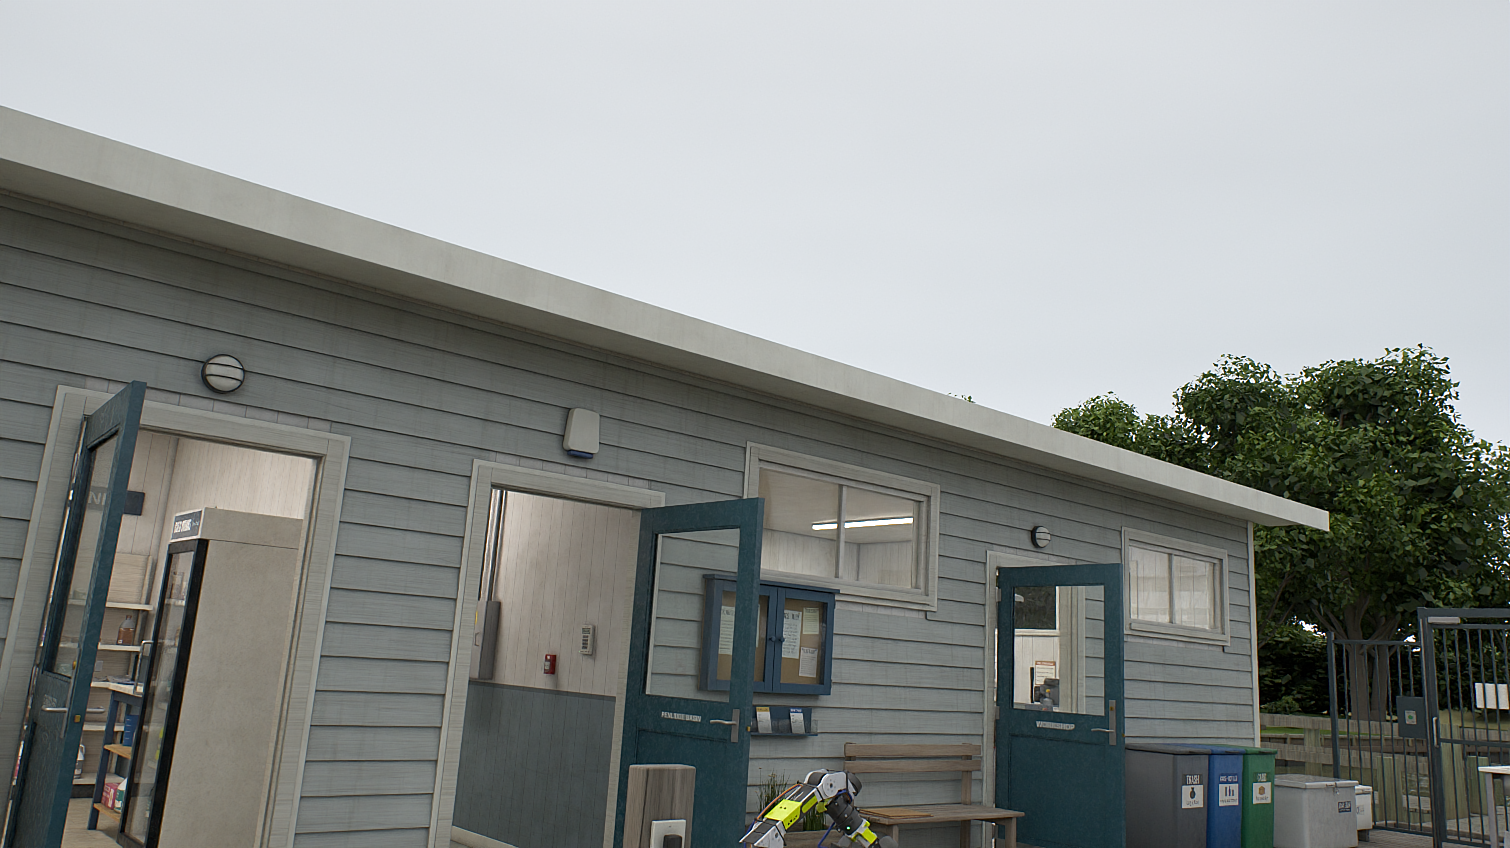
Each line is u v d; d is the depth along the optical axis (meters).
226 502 7.980
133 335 4.635
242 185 4.428
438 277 4.929
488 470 5.593
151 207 4.493
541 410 5.858
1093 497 9.109
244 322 4.932
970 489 8.086
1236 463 38.691
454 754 5.292
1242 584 10.553
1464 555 47.235
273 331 5.007
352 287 5.270
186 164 4.300
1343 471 40.763
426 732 5.240
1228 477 38.153
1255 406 40.366
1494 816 7.487
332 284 5.208
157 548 9.214
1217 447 44.212
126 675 8.806
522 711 7.147
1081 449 8.041
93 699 8.765
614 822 5.876
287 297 5.069
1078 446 8.021
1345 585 41.465
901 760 7.281
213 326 4.841
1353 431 40.388
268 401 4.953
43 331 4.433
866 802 7.017
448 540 5.432
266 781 4.854
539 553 7.360
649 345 6.026
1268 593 39.072
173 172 4.266
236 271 4.943
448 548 5.423
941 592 7.735
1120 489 9.383
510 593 7.555
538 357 5.884
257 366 4.941
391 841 5.068
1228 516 10.533
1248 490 9.627
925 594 7.650
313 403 5.084
